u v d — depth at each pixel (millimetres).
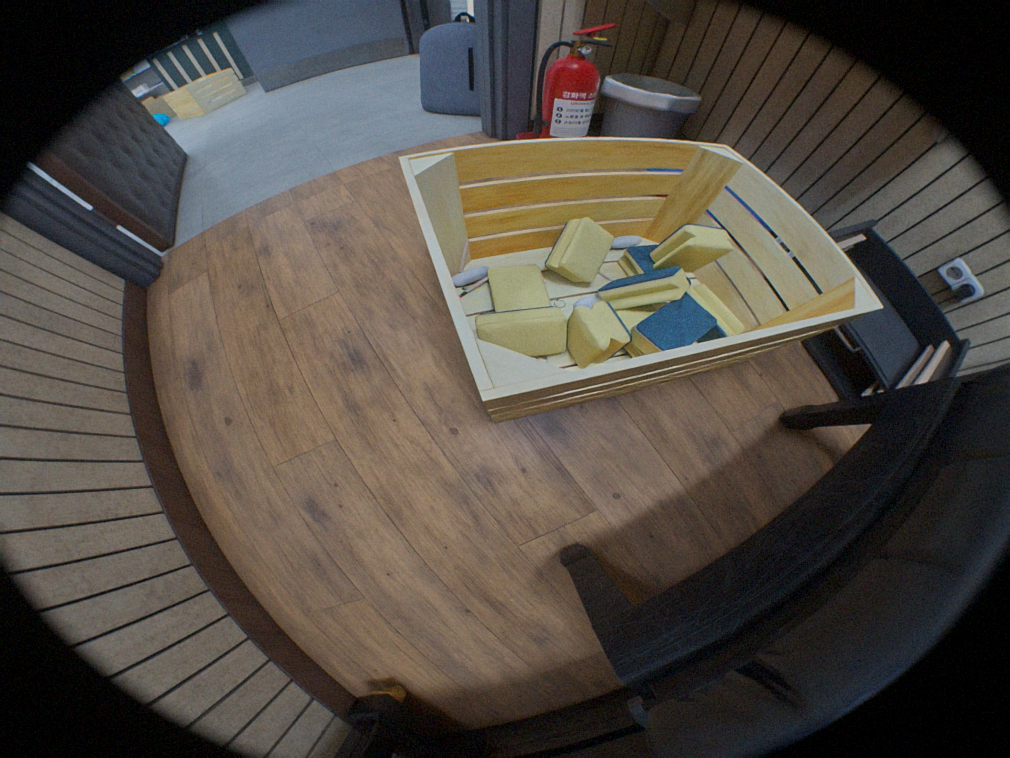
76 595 141
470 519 474
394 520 472
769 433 509
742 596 169
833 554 155
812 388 534
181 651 203
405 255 612
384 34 953
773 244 376
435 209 385
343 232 636
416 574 446
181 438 502
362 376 539
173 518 392
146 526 331
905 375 406
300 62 960
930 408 202
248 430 510
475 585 441
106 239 426
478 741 259
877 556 121
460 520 474
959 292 309
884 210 387
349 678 367
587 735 229
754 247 414
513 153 336
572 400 413
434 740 246
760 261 417
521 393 231
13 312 211
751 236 408
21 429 195
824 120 332
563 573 447
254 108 999
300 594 425
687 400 528
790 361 550
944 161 182
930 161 209
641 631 185
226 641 281
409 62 1133
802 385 536
